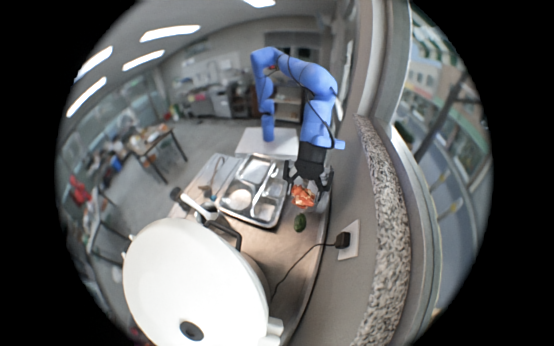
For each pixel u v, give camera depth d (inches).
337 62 39.16
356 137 15.20
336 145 9.98
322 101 10.25
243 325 3.83
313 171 12.53
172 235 7.49
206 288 5.23
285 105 120.11
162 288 4.07
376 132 12.14
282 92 110.34
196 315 3.53
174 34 39.11
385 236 4.80
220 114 124.67
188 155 90.13
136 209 54.94
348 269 7.75
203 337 2.25
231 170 32.83
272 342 3.10
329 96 10.87
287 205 23.98
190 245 7.22
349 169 16.20
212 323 3.43
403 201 6.01
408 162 7.10
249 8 35.74
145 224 49.44
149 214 54.41
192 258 6.53
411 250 3.70
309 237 19.72
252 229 20.93
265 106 30.36
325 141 9.48
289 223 21.60
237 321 3.96
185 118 148.24
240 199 24.38
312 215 22.41
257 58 13.90
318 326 5.52
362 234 8.21
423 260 2.33
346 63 24.70
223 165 34.24
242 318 4.21
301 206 13.94
